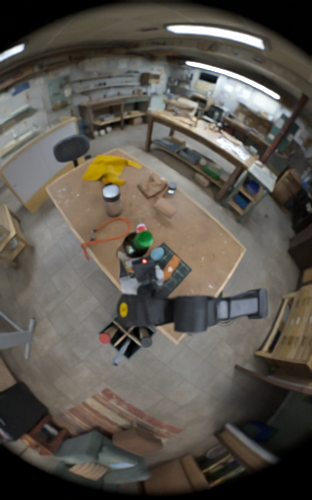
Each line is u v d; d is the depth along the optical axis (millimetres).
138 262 276
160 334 1259
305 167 1703
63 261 1408
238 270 1625
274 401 786
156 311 206
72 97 1488
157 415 840
